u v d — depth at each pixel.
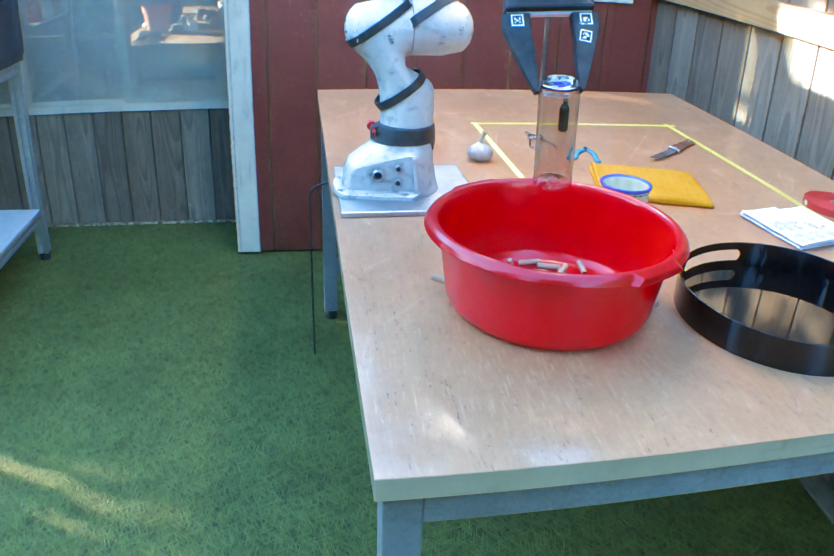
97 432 2.130
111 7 5.403
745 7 2.277
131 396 2.302
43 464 1.986
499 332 1.020
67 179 3.415
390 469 0.795
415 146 1.482
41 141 3.315
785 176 1.800
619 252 1.211
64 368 2.422
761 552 1.773
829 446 0.872
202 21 4.004
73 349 2.531
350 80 3.002
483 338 1.048
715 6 2.464
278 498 1.927
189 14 4.223
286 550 1.764
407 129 1.462
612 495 0.860
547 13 1.012
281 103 3.011
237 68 2.907
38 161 3.356
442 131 2.021
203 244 3.366
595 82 3.122
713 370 0.986
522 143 1.944
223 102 3.339
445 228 1.150
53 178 3.403
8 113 3.224
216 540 1.780
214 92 4.593
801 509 1.910
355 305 1.123
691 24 2.717
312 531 1.826
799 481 2.010
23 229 2.883
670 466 0.839
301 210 3.235
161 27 3.571
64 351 2.516
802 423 0.878
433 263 1.264
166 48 3.288
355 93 2.416
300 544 1.784
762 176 1.789
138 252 3.270
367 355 0.999
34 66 5.314
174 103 3.312
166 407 2.260
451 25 1.386
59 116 3.275
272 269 3.155
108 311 2.783
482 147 1.757
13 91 2.821
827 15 1.873
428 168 1.520
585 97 2.495
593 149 1.923
